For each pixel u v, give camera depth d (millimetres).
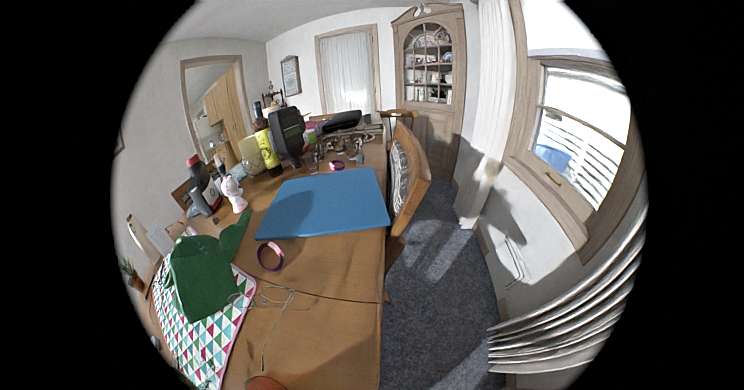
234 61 809
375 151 599
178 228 242
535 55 224
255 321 123
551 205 365
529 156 551
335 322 146
